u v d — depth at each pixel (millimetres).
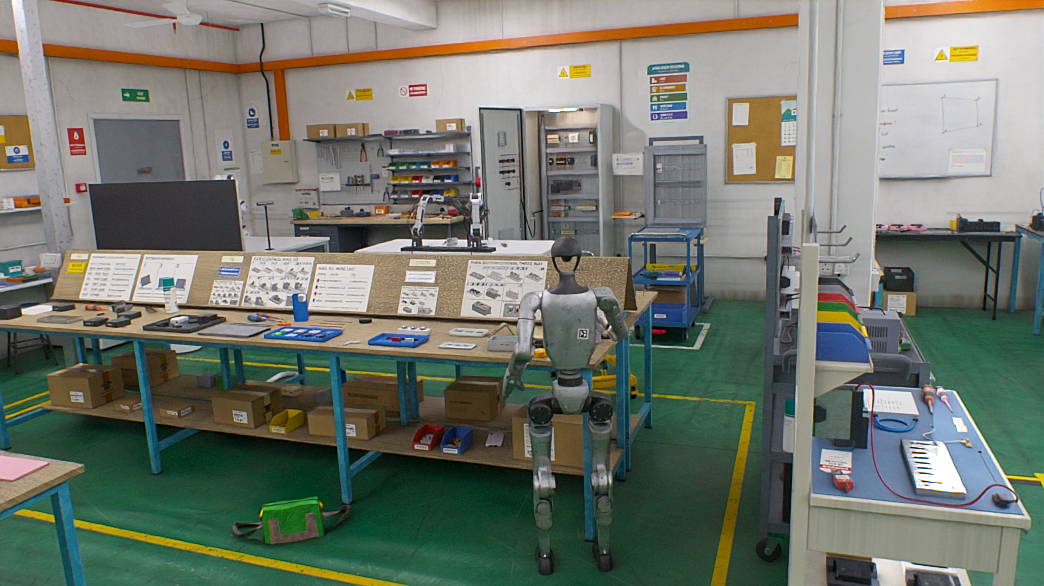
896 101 6839
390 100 8611
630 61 7607
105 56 7368
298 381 5585
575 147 7829
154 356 5038
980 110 6619
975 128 6660
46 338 6870
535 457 2944
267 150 9179
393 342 3368
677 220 7321
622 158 7462
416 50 8304
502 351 3225
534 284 3698
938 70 6684
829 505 1785
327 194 9042
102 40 7413
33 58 4635
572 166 7943
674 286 6992
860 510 1763
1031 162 6568
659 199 7404
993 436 4072
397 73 8517
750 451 4035
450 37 8218
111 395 4730
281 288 4193
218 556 3189
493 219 7232
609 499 2954
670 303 6417
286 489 3806
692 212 7318
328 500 3671
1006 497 1702
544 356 3110
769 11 7074
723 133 7431
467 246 6365
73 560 2201
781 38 7083
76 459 4275
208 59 8784
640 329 6689
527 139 7721
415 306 3879
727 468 3842
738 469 3824
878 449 2034
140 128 7899
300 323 3895
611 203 7826
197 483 3911
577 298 2756
